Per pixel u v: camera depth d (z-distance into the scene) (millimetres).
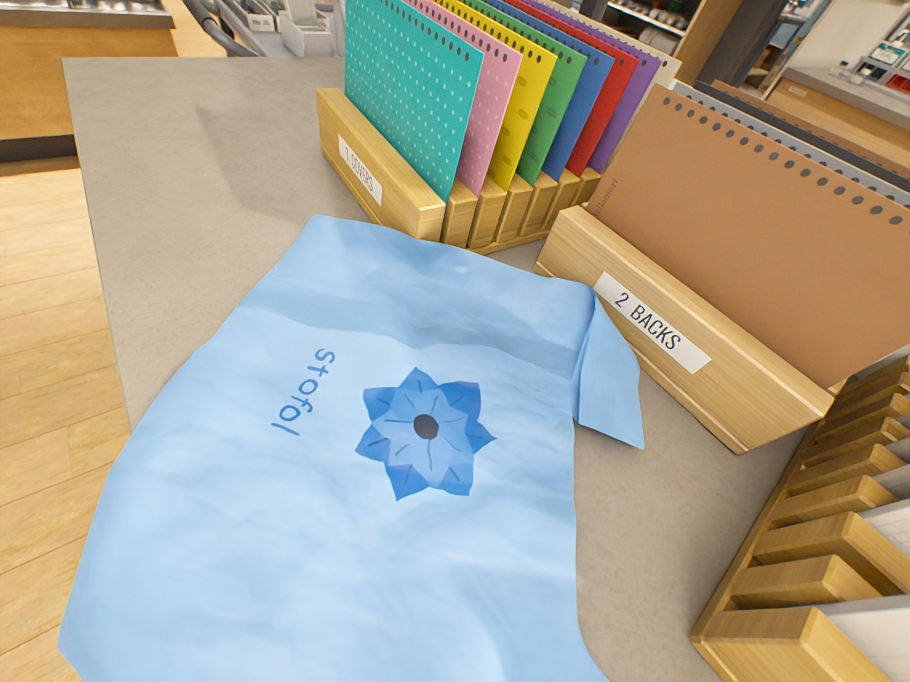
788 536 199
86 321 1226
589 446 251
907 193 199
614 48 297
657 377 294
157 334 245
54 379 1090
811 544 183
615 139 347
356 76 353
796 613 152
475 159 292
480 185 296
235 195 350
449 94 251
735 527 233
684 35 3374
